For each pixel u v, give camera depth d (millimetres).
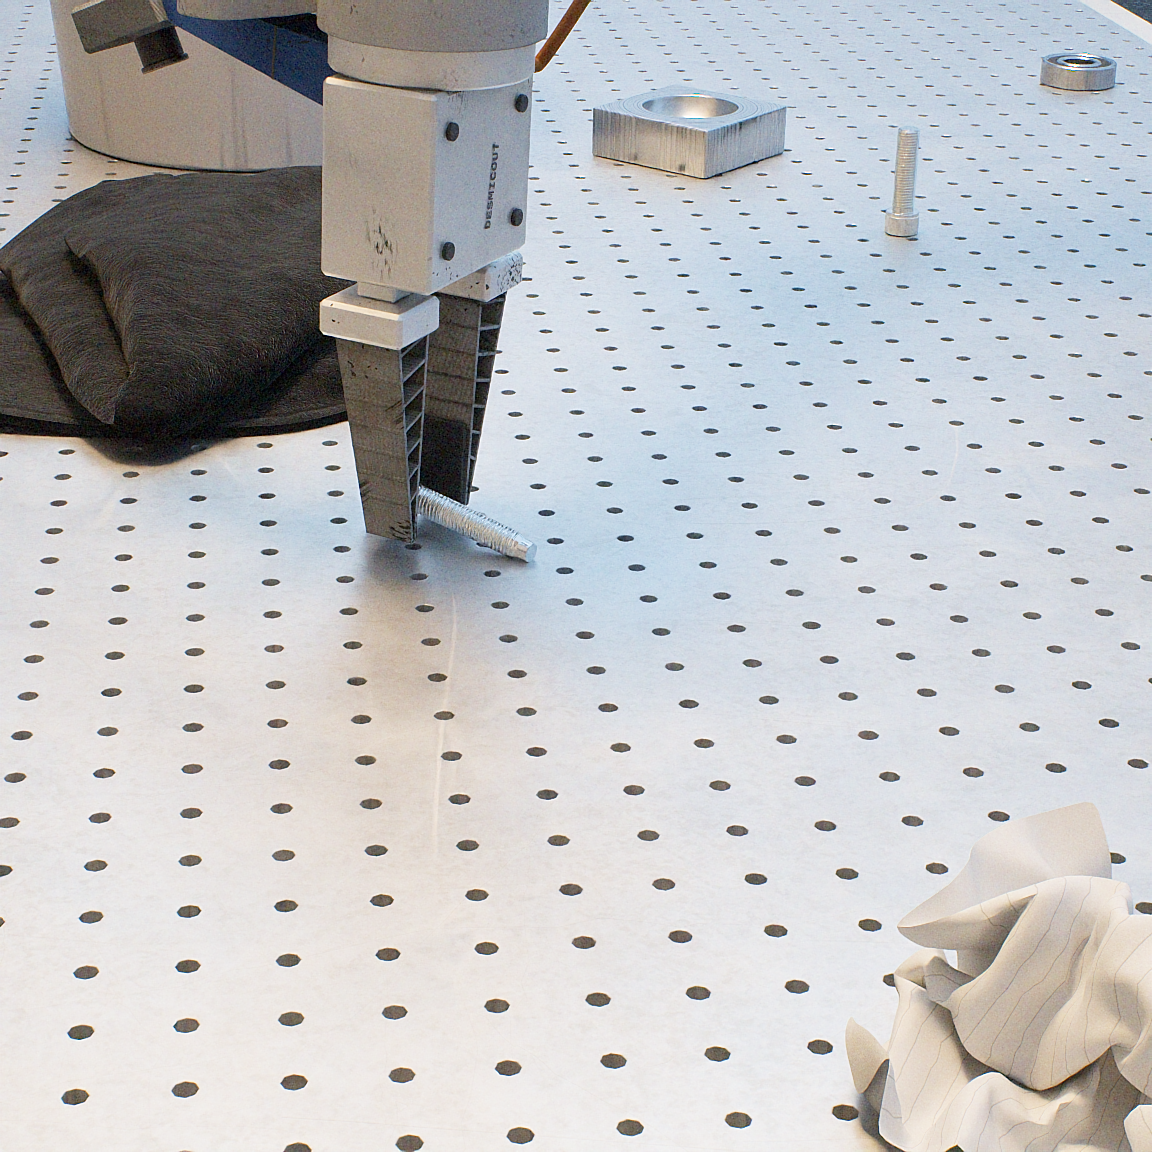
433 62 743
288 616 779
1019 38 1634
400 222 762
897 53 1583
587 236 1181
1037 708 729
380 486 813
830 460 913
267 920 614
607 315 1069
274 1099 546
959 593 805
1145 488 893
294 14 767
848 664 754
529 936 609
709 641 768
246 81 1252
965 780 688
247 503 864
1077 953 550
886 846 653
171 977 590
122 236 965
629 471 899
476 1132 536
